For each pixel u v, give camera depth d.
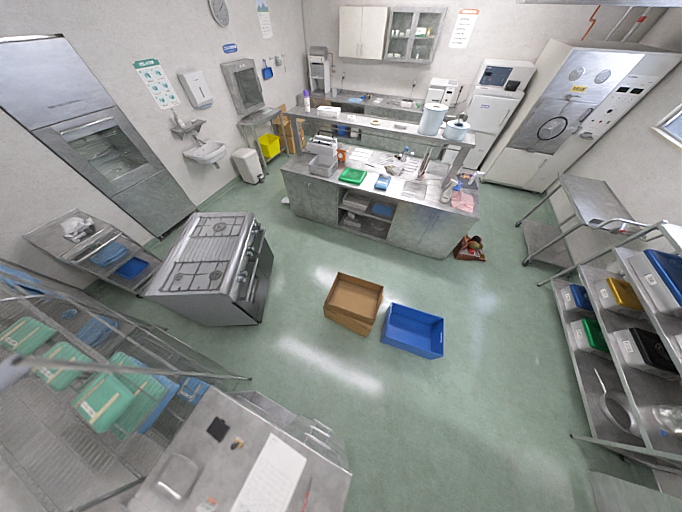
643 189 1.961
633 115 2.317
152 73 2.085
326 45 3.846
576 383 1.727
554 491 1.337
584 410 1.610
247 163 3.229
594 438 1.371
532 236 2.616
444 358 1.849
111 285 2.302
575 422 1.563
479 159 3.681
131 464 1.008
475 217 1.824
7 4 1.303
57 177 1.741
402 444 1.483
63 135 1.684
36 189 1.660
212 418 0.929
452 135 1.647
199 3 2.247
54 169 1.712
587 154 2.776
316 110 2.130
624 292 1.583
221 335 1.964
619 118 2.420
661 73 2.073
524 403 1.639
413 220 2.155
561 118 2.518
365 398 1.657
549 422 1.563
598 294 1.710
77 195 1.886
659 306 1.322
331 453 1.006
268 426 0.913
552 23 2.732
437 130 1.707
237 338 1.948
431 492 1.335
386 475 1.383
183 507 0.761
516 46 3.005
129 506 0.732
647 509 1.069
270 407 1.522
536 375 1.765
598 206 2.017
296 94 4.294
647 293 1.403
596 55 2.153
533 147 2.897
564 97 2.473
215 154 2.645
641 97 2.239
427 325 2.031
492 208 3.219
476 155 3.651
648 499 1.078
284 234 2.829
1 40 1.409
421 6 3.078
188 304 1.447
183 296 1.324
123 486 0.864
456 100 3.760
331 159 2.319
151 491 0.766
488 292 2.276
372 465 1.414
